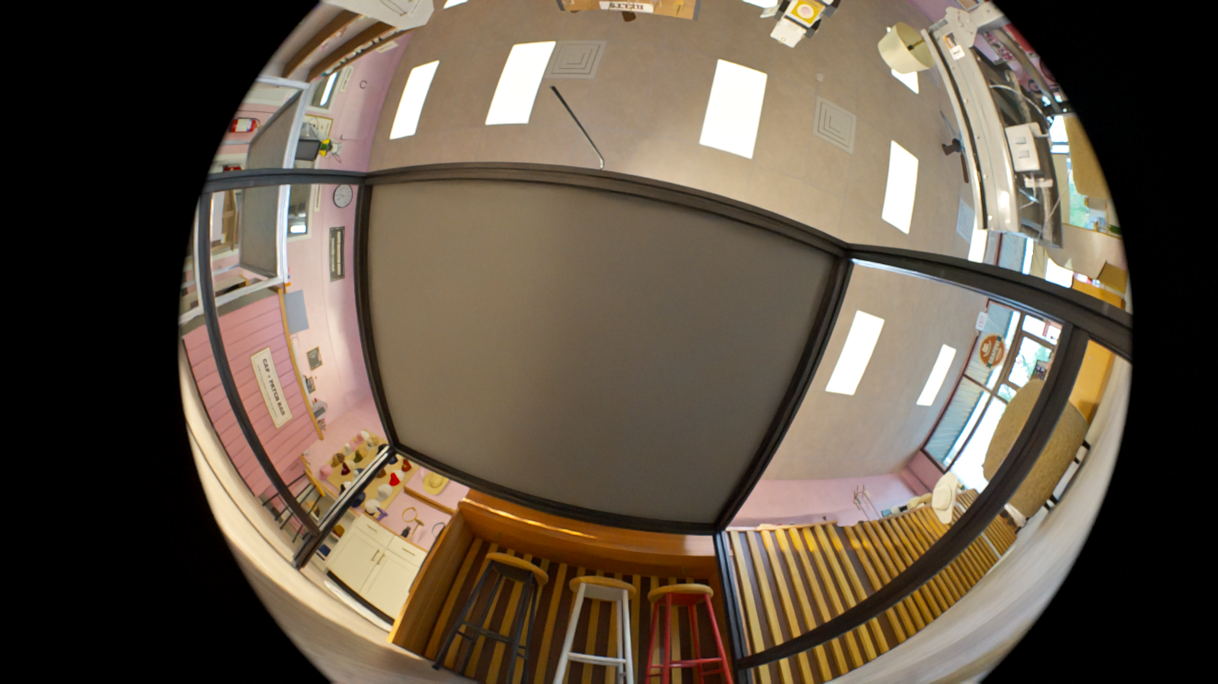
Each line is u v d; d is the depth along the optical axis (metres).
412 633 0.375
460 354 0.792
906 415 3.622
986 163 0.389
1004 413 0.680
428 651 0.375
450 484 2.556
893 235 2.635
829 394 3.393
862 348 3.160
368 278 0.689
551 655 0.620
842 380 3.320
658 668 0.640
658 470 0.947
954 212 2.416
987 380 3.763
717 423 0.875
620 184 0.595
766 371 0.812
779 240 0.681
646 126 2.328
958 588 0.547
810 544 1.156
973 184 0.473
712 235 0.681
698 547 1.132
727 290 0.729
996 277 0.213
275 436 0.614
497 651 0.540
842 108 2.113
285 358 0.783
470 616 0.653
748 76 2.074
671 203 0.639
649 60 2.030
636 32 1.872
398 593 0.952
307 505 0.994
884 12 1.239
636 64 2.049
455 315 0.746
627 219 0.667
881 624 0.577
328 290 2.143
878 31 1.477
